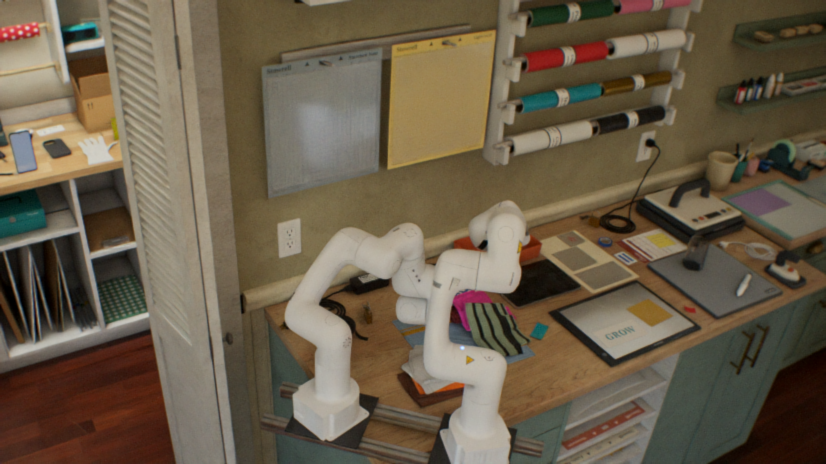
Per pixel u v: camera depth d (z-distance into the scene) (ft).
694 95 9.003
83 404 10.477
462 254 5.250
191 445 7.726
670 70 8.279
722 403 8.610
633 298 7.603
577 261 8.157
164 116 5.236
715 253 8.290
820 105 10.506
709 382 8.185
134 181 6.200
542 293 7.637
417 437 6.118
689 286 7.777
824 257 9.580
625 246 8.418
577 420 7.206
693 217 8.556
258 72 6.187
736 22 8.668
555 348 7.015
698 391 8.165
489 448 5.543
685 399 8.106
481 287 5.256
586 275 7.952
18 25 10.123
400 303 6.311
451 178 7.833
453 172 7.802
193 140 5.340
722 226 8.595
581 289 7.757
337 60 6.303
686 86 8.843
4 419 10.203
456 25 6.830
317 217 7.280
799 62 9.705
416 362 6.696
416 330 7.183
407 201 7.715
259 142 6.545
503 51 7.085
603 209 9.062
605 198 9.070
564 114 8.117
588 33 7.660
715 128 9.559
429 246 8.079
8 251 11.724
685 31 7.975
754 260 8.265
